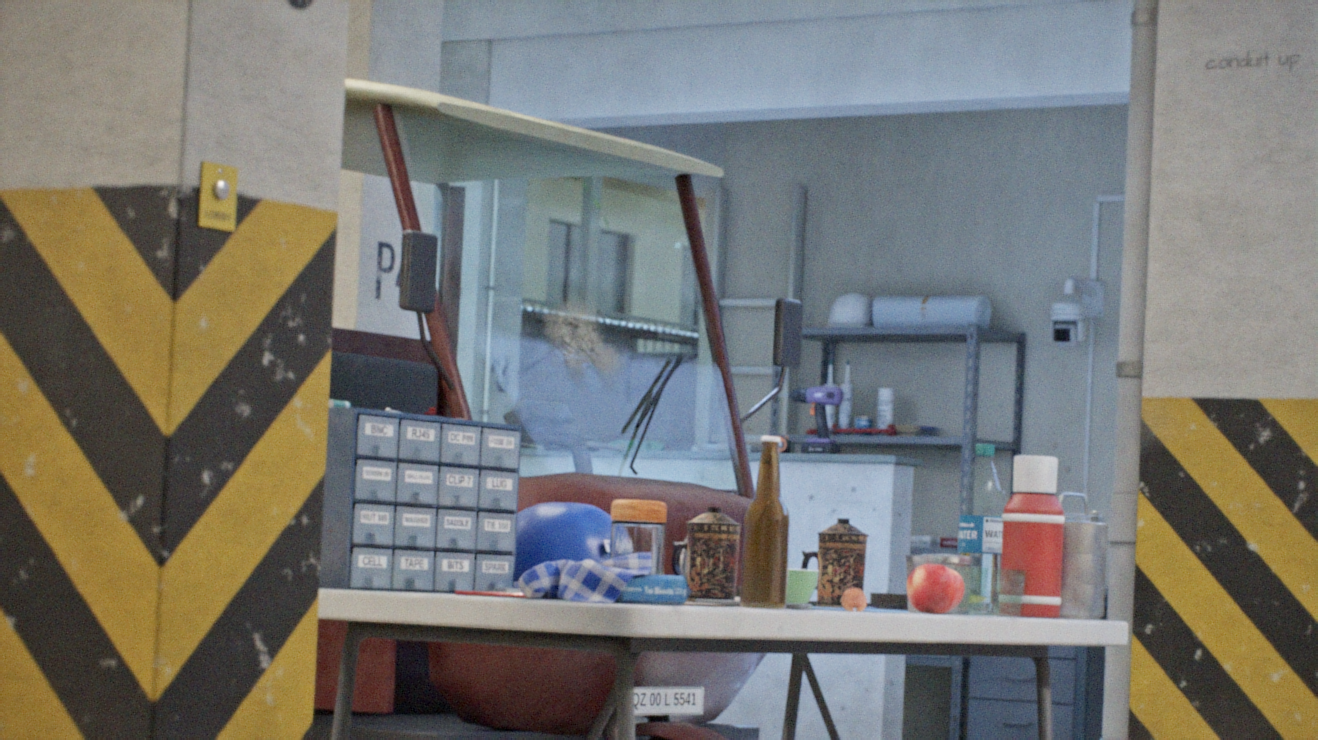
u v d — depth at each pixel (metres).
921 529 12.967
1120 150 12.582
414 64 8.123
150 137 3.738
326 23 3.915
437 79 8.201
